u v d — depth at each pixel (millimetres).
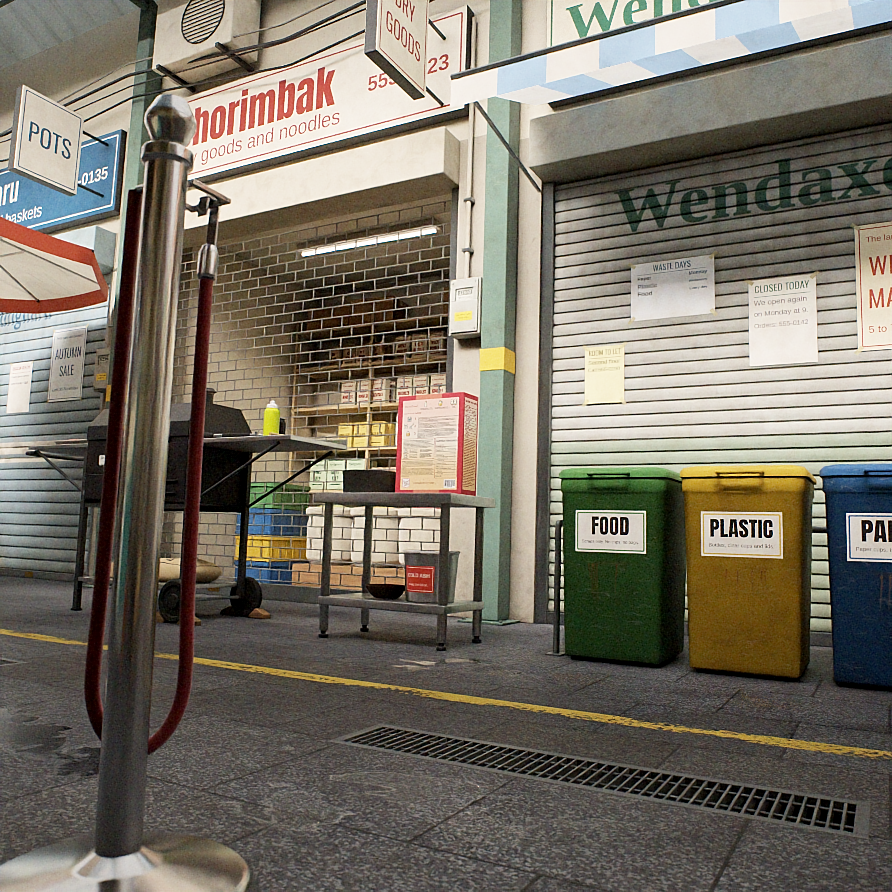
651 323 4100
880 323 3583
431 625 3923
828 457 3629
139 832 911
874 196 3661
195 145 5713
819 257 3751
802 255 3780
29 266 5720
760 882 1020
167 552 5599
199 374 1038
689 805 1318
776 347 3789
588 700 2182
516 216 4445
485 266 4362
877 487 2484
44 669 2362
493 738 1733
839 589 2517
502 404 4220
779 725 1936
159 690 2122
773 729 1891
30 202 6625
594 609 2896
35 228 6546
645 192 4194
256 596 4002
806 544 2720
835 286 3695
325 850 1085
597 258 4283
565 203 4410
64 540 6142
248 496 4076
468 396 3256
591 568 2914
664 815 1268
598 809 1289
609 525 2895
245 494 4065
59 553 6149
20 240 4629
